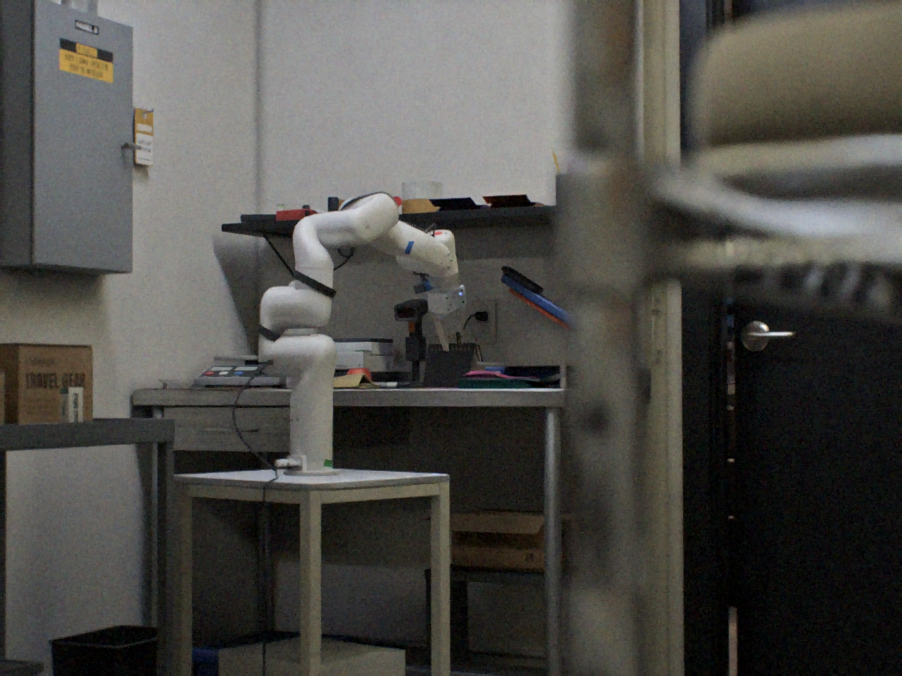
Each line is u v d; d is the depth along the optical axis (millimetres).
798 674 4371
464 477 4451
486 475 4422
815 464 4357
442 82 4507
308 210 4463
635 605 480
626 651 479
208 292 4533
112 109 3987
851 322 4312
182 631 3612
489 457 4419
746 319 4471
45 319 3917
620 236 478
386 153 4581
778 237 697
